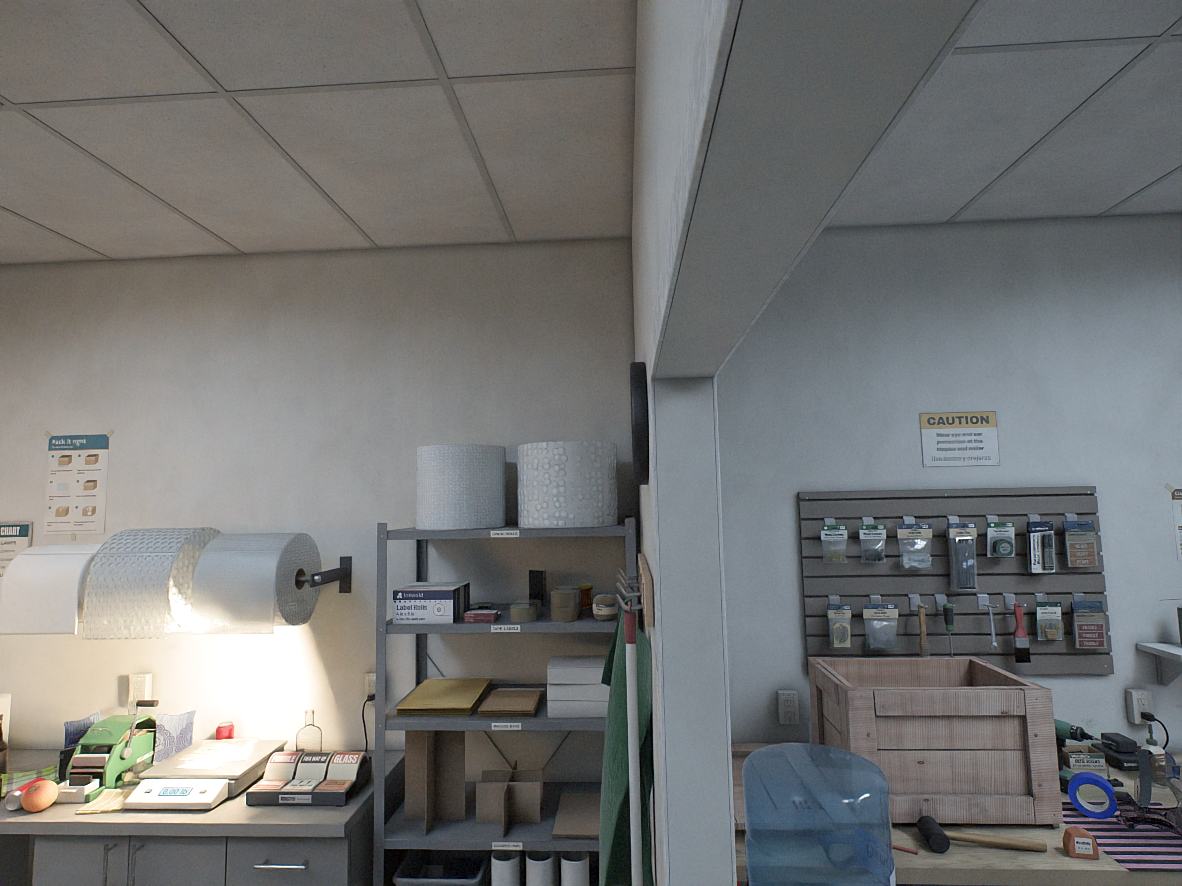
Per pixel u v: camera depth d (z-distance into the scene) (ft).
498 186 7.474
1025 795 6.188
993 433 8.426
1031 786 6.170
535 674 8.486
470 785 8.262
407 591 7.281
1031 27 5.095
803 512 8.402
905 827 6.239
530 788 7.299
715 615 3.495
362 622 8.689
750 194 1.454
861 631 8.215
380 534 7.285
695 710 3.453
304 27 4.935
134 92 5.661
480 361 8.944
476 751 8.436
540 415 8.819
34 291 9.450
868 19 0.927
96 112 5.933
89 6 4.687
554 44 5.174
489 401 8.881
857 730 6.298
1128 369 8.412
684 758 3.432
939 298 8.649
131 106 5.856
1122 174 7.495
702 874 3.371
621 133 6.447
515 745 8.413
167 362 9.218
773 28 0.941
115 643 8.865
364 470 8.892
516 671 8.505
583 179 7.352
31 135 6.274
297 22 4.883
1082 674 8.085
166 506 9.011
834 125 1.190
